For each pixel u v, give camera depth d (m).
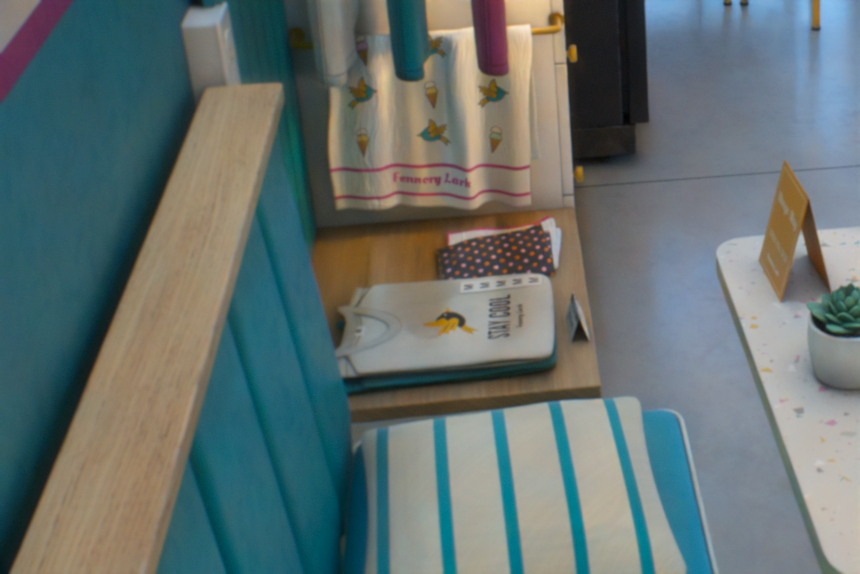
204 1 1.731
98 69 1.334
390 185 2.392
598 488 1.700
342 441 1.813
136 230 1.422
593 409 1.851
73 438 1.107
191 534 1.153
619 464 1.752
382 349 2.077
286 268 1.658
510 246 2.344
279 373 1.538
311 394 1.702
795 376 1.548
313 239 2.414
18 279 1.084
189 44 1.695
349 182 2.376
